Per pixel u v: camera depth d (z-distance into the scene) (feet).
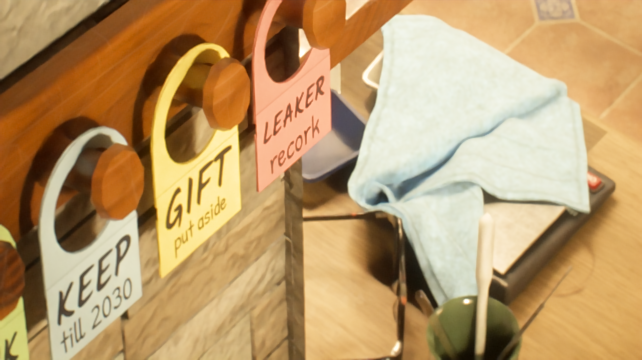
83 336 2.532
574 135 5.552
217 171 2.669
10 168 2.420
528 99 5.612
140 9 2.567
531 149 5.417
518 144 5.420
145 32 2.559
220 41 2.698
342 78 5.768
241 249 3.023
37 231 2.596
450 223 5.127
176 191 2.606
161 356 2.934
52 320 2.470
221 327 3.041
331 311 5.034
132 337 2.857
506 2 11.501
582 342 4.950
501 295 5.008
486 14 11.411
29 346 2.659
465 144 5.366
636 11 11.433
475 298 4.583
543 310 5.036
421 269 5.028
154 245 2.817
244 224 3.008
